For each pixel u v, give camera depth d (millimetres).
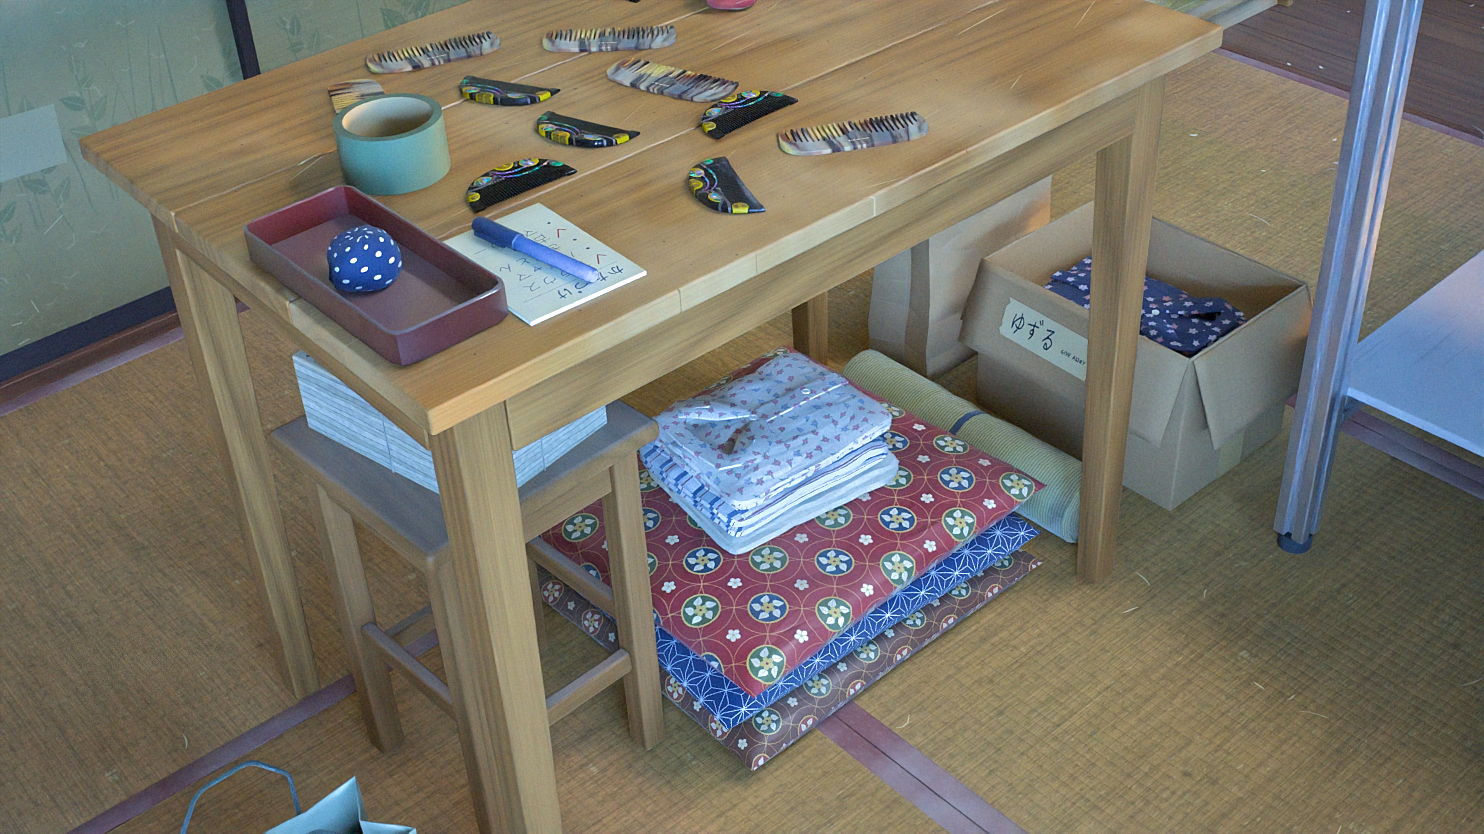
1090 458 1910
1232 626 1943
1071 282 2225
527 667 1381
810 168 1406
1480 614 1937
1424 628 1923
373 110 1442
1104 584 2011
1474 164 2809
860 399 1896
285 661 1874
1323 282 1830
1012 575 1981
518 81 1574
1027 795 1753
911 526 1855
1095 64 1547
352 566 1688
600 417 1571
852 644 1823
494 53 1628
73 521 2198
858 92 1520
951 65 1558
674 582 1791
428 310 1245
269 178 1439
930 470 1926
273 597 1816
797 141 1438
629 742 1839
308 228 1353
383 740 1823
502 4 1729
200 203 1408
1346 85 3069
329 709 1899
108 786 1818
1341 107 2999
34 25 2284
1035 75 1533
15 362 2477
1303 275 2549
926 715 1852
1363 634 1921
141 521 2192
